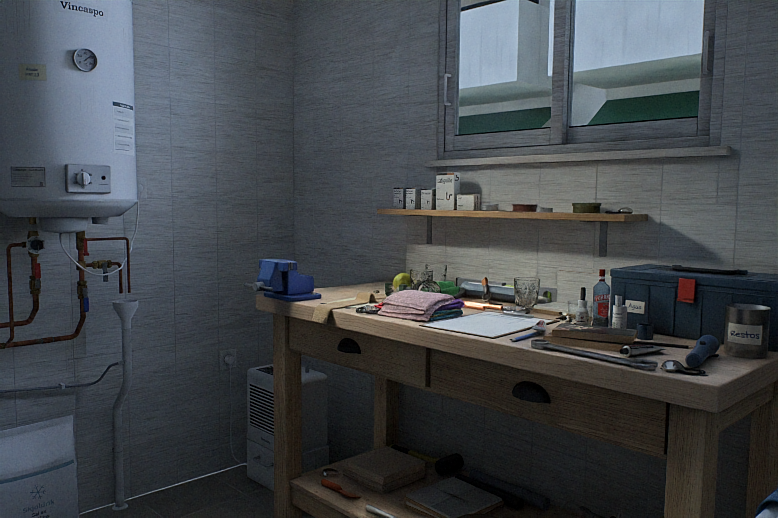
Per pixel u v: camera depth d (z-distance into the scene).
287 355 2.232
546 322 1.761
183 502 2.643
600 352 1.433
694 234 1.799
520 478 2.264
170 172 2.689
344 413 2.935
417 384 1.795
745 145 1.694
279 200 3.061
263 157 2.986
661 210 1.860
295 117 3.069
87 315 2.505
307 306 2.040
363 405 2.838
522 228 2.200
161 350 2.719
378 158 2.682
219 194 2.848
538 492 2.214
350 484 2.247
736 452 1.753
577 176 2.043
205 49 2.755
